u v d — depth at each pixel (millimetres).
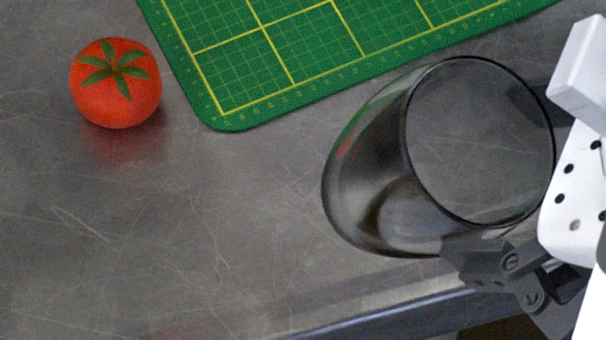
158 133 980
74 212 953
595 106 593
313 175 966
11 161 970
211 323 915
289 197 958
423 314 931
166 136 979
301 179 964
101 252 940
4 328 916
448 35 1013
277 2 1025
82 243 943
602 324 296
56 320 918
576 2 1029
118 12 1025
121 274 933
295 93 991
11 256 938
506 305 957
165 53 1006
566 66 598
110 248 941
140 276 932
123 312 921
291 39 1011
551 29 1019
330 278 931
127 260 937
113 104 948
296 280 931
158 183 963
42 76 1001
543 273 675
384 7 1023
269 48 1008
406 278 926
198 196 958
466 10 1022
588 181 642
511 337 1887
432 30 1015
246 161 970
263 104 987
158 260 937
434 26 1016
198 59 1004
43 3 1028
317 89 993
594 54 597
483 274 685
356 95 994
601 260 305
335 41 1010
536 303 651
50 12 1025
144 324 917
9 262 936
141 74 951
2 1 1029
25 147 975
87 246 942
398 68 1004
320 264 936
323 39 1011
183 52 1006
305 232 946
